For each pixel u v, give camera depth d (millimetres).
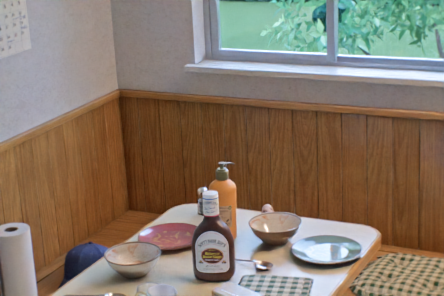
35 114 3376
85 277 2674
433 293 3064
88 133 3647
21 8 3246
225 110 3629
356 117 3405
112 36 3769
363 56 3481
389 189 3431
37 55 3357
